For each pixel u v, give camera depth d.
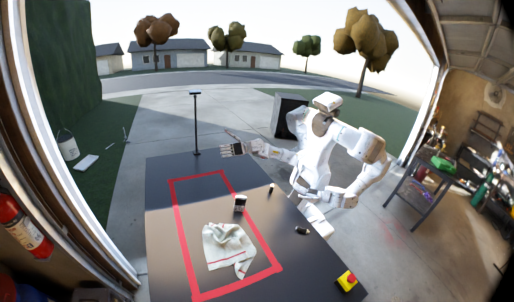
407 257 0.865
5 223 0.311
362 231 1.310
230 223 0.815
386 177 2.028
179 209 0.895
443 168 0.817
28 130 0.358
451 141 1.646
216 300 0.483
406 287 0.627
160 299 0.477
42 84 2.594
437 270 0.554
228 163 1.296
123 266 0.831
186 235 0.750
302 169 0.978
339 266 0.535
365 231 1.299
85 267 0.524
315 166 0.840
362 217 1.469
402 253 0.927
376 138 0.526
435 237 0.866
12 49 0.249
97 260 0.679
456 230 0.741
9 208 0.329
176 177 1.142
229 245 0.678
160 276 0.561
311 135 0.829
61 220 0.500
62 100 3.435
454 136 1.564
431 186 1.600
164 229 0.774
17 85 0.295
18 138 0.328
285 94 3.210
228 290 0.518
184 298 0.488
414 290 0.558
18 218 0.356
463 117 1.299
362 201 1.683
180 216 0.853
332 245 1.254
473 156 1.076
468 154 1.207
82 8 4.043
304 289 0.483
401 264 0.837
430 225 1.033
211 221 0.828
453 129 1.579
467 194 1.072
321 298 0.433
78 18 3.864
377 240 1.163
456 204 1.059
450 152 1.675
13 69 0.272
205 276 0.572
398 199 1.572
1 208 0.303
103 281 0.619
